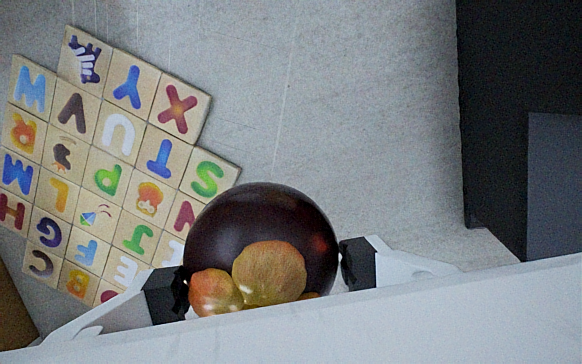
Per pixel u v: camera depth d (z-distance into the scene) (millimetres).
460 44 252
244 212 102
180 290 111
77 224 374
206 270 99
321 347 53
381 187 308
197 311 103
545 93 150
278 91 298
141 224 360
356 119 293
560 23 133
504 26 180
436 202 303
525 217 184
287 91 296
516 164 187
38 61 330
